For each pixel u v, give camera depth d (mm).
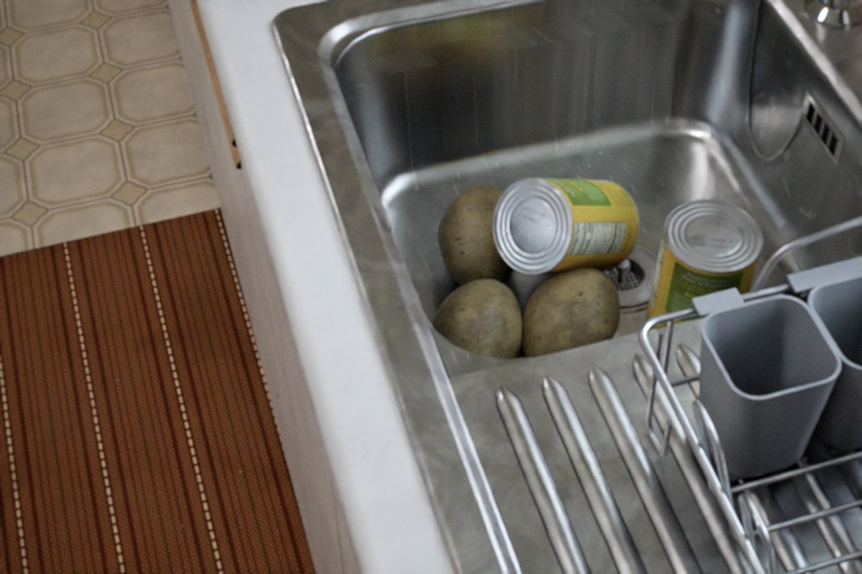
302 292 955
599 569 810
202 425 2008
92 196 2340
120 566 1853
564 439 872
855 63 1106
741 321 819
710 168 1270
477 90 1227
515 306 1088
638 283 1185
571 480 852
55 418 2021
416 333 925
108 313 2156
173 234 2269
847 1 1127
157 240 2261
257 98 1094
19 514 1910
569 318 1070
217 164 1906
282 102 1090
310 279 963
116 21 2665
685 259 1054
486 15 1177
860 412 810
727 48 1236
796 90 1150
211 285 2192
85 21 2667
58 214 2312
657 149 1288
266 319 1543
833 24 1134
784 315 822
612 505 837
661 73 1270
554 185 1086
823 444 866
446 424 874
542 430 878
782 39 1158
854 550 813
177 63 2575
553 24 1202
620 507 838
